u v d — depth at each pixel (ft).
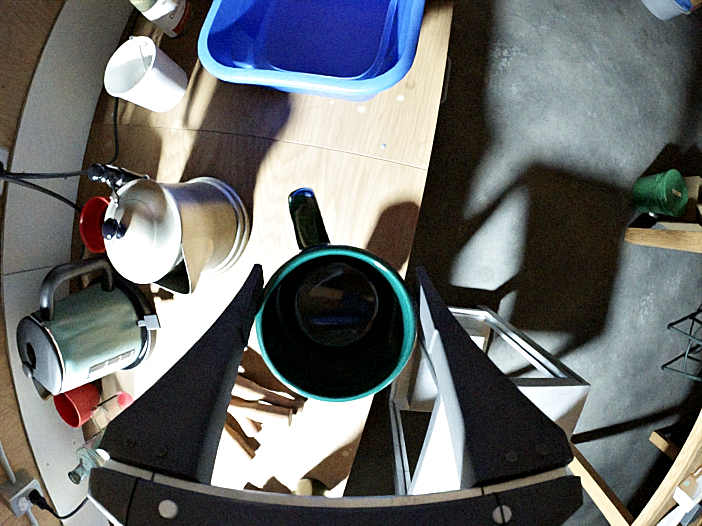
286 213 1.636
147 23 1.568
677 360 4.380
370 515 0.229
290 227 1.642
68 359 1.109
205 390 0.354
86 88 1.495
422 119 1.548
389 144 1.572
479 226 4.452
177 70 1.459
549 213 4.356
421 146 1.563
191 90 1.600
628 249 4.294
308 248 0.577
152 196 1.065
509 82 4.193
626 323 4.414
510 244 4.445
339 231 1.629
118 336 1.458
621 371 4.499
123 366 1.574
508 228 4.425
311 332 0.825
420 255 4.545
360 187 1.602
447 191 4.435
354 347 0.813
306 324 0.825
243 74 1.132
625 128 4.080
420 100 1.538
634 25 3.754
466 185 4.408
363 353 0.744
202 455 0.290
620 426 4.601
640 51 3.828
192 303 1.716
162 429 0.299
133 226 1.002
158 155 1.648
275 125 1.595
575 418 1.925
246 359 1.727
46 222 1.481
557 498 0.220
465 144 4.349
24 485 1.073
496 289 4.521
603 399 4.572
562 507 0.211
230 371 0.406
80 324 1.243
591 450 4.687
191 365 0.383
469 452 0.297
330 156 1.595
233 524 0.214
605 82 4.021
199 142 1.627
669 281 4.264
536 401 1.929
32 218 1.355
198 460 0.281
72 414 1.635
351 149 1.586
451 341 0.433
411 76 1.527
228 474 1.830
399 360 0.542
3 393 1.161
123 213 1.006
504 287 4.511
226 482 1.841
